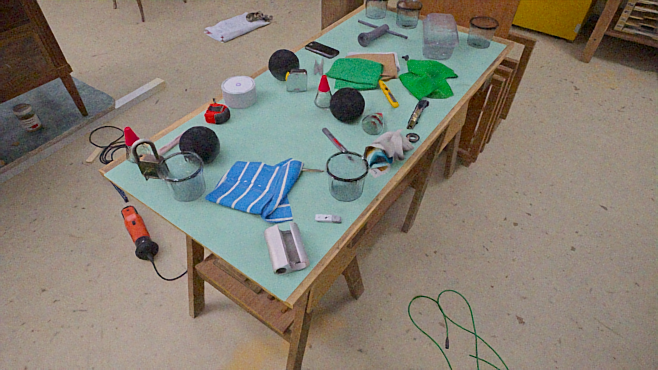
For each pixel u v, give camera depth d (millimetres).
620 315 1509
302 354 1247
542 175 2014
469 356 1402
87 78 2590
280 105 1210
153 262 1601
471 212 1847
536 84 2577
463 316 1502
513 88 2120
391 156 1003
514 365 1382
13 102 2288
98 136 2197
